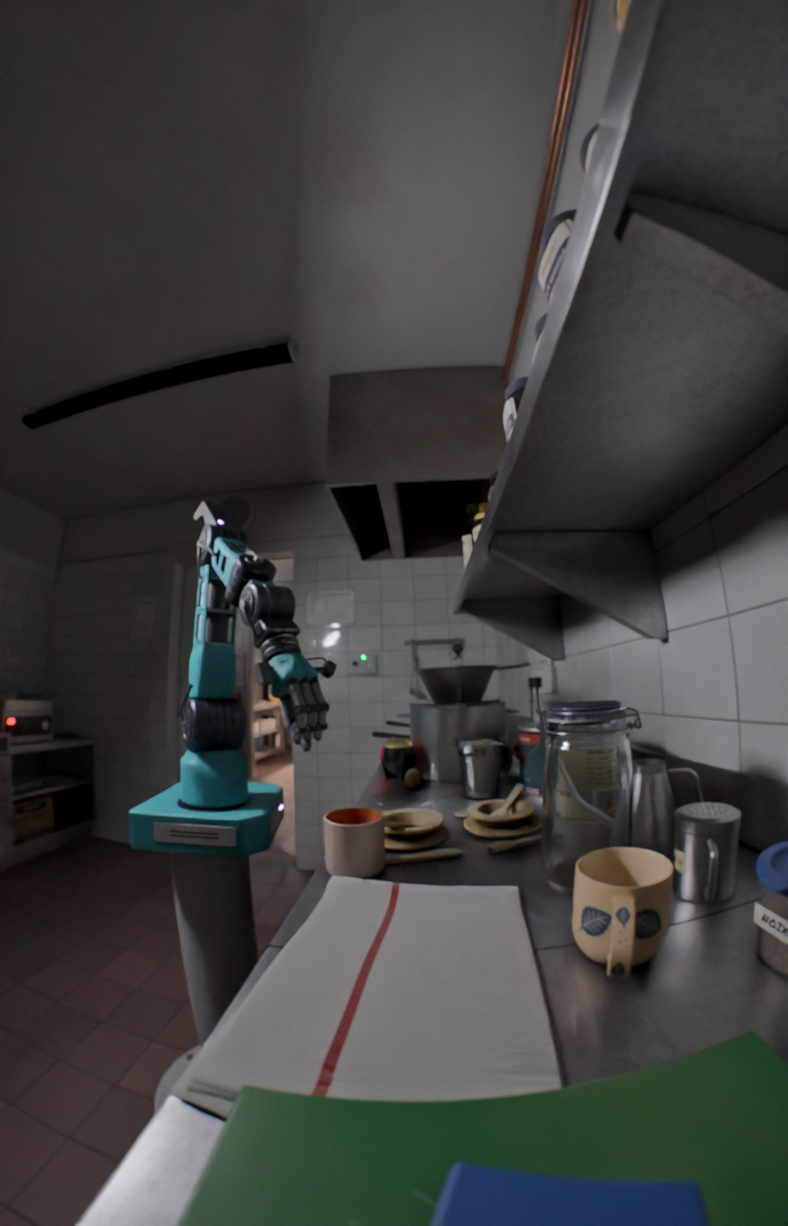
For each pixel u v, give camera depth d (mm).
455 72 493
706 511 503
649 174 128
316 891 418
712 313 214
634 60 65
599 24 276
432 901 379
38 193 607
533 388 305
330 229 966
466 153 717
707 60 60
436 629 2403
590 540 672
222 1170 75
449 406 1578
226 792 718
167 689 2470
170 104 499
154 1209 54
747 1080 86
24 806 1812
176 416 1832
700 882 297
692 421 350
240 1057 160
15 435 1692
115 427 1831
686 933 253
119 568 2681
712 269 139
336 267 1113
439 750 994
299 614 2490
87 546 2753
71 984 881
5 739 1593
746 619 432
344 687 2381
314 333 1411
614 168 115
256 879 2006
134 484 2452
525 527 668
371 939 312
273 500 2662
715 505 480
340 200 867
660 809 437
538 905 360
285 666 564
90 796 2337
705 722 517
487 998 222
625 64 71
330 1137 101
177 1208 58
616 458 439
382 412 1597
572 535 677
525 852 507
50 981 857
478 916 345
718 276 140
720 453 400
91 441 1908
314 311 1301
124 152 590
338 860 448
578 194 633
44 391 1443
